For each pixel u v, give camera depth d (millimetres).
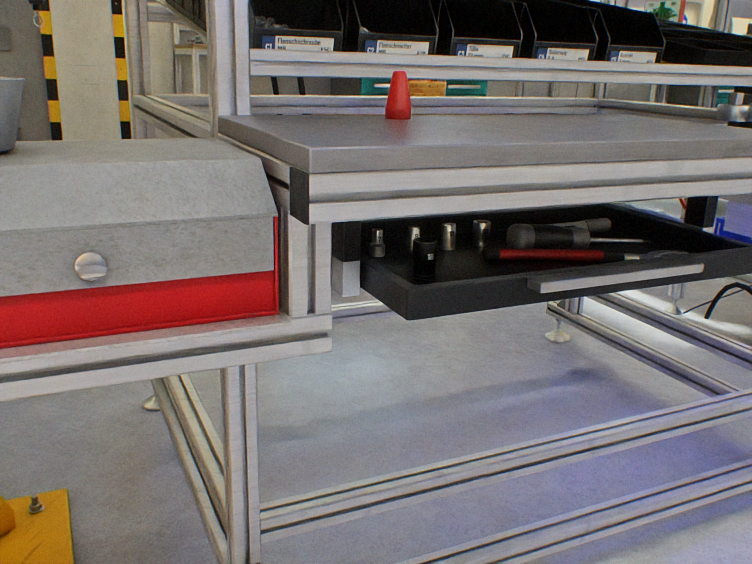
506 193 632
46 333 551
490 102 1845
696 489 1291
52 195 544
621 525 1224
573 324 2182
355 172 566
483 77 941
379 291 646
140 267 564
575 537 1187
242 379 930
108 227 545
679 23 1572
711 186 739
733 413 1394
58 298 548
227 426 933
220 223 581
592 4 1216
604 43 1050
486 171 616
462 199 614
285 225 617
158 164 593
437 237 877
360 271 682
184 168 598
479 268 750
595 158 663
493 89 6666
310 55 835
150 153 640
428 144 588
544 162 640
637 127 823
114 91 4886
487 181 620
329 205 563
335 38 873
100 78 4826
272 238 604
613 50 1056
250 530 988
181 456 1361
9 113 593
